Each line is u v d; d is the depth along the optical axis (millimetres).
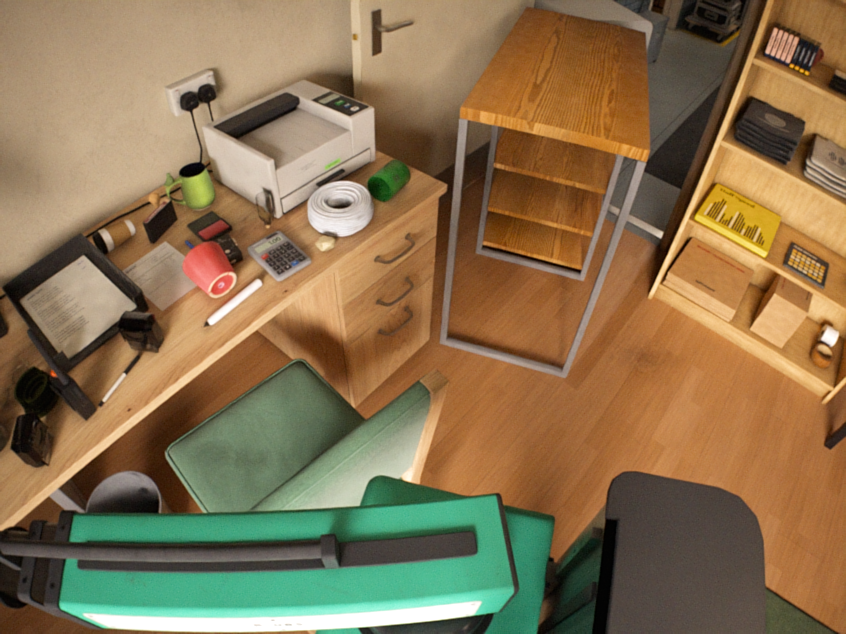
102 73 1180
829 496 1688
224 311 1169
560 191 2371
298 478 756
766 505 1675
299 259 1285
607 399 1961
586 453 1811
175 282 1240
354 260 1399
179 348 1114
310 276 1271
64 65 1085
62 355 1017
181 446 1241
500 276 2359
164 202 1336
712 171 1912
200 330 1150
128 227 1311
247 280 1255
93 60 1140
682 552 434
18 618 1293
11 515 831
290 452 1254
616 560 431
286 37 1588
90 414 982
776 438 1856
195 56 1374
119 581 390
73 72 1114
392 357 1893
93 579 387
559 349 2108
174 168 1528
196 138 1535
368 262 1458
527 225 2498
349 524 442
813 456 1802
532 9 1988
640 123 1367
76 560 396
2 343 1092
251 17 1443
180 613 382
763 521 1636
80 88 1153
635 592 412
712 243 2311
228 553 390
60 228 1307
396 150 2128
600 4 2484
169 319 1166
